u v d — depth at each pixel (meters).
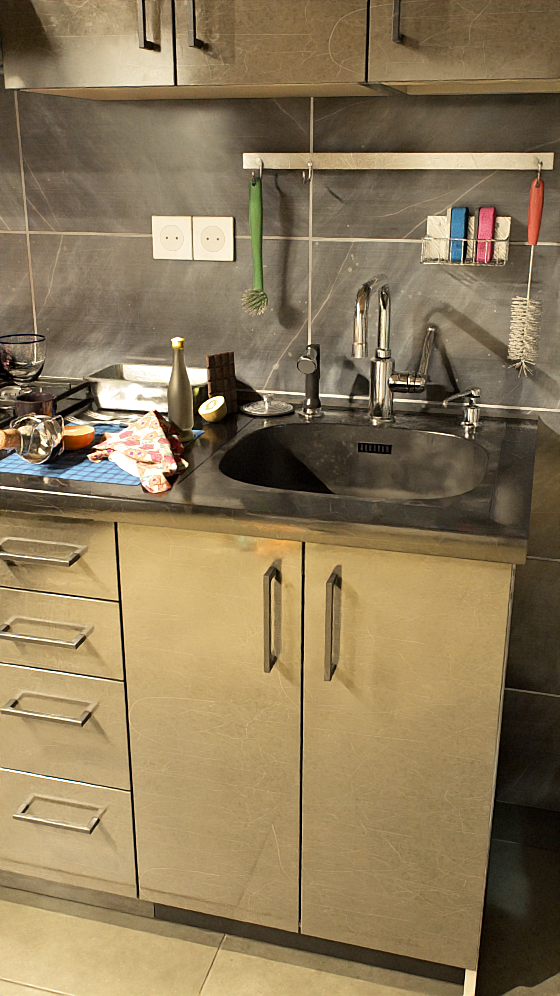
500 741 2.074
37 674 1.597
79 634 1.547
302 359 1.770
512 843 1.998
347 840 1.536
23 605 1.558
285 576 1.410
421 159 1.700
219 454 1.610
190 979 1.666
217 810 1.588
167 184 1.873
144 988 1.648
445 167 1.693
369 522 1.311
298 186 1.807
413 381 1.764
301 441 1.807
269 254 1.864
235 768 1.550
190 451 1.624
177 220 1.882
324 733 1.481
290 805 1.544
